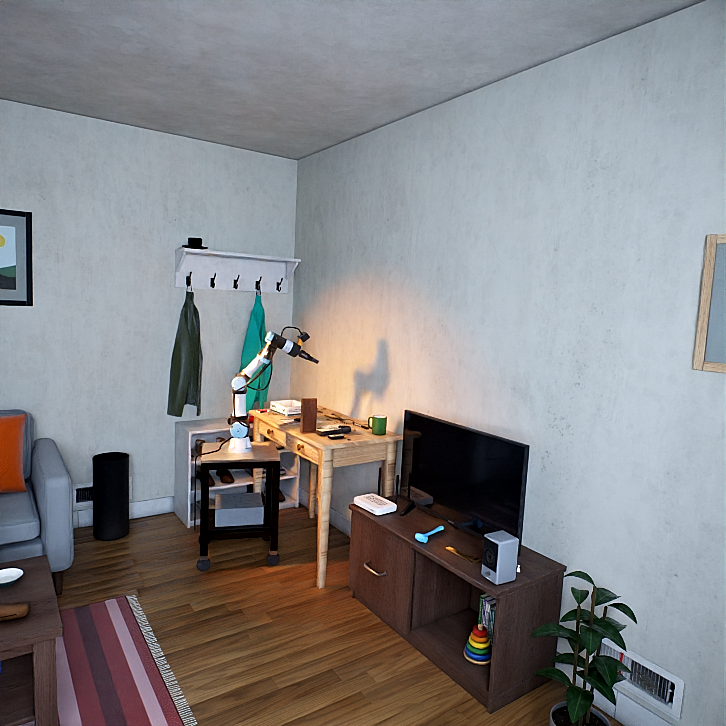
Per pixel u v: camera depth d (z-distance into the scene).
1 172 2.920
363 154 3.223
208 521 3.004
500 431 2.400
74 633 2.293
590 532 2.046
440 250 2.694
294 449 2.979
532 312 2.247
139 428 3.485
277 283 3.896
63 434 3.237
